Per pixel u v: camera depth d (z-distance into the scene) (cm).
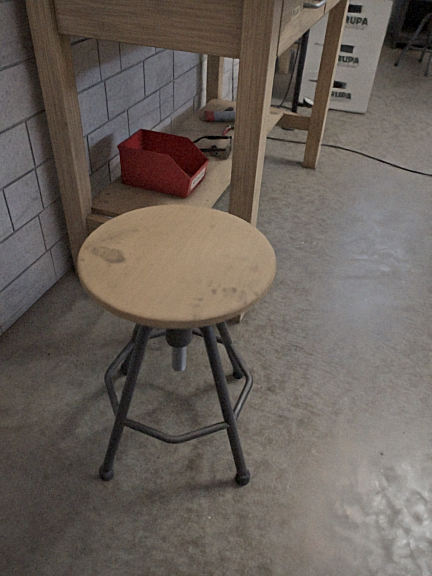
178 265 76.3
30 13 101.9
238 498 96.0
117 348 126.1
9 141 111.9
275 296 145.5
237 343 129.4
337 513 94.5
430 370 124.9
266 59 90.7
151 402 113.2
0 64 103.5
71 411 110.2
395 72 349.4
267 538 90.2
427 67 342.9
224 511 93.8
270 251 80.5
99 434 105.9
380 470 102.1
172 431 107.3
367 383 120.6
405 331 136.0
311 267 157.9
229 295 71.1
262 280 74.2
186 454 103.0
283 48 98.5
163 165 137.7
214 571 85.4
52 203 134.4
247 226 86.3
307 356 126.8
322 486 98.7
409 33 405.6
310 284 150.8
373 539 90.9
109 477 97.0
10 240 121.3
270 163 219.0
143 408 111.8
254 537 90.2
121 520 91.6
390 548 89.8
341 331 134.8
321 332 134.2
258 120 98.4
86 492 95.6
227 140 177.2
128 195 141.8
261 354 126.7
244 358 125.3
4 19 101.3
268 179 206.4
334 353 128.1
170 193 142.8
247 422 110.0
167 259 77.4
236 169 106.9
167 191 142.7
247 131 100.6
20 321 132.3
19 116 112.9
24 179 120.2
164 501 94.8
